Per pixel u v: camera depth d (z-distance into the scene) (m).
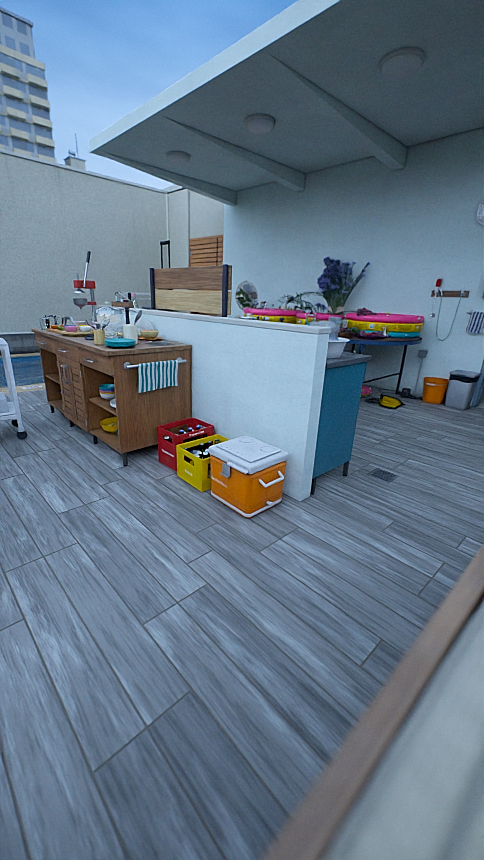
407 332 3.916
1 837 0.795
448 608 0.453
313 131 3.833
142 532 1.794
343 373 2.061
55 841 0.792
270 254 5.854
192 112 3.528
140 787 0.878
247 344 2.158
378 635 1.292
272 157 4.579
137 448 2.491
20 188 5.807
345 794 0.279
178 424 2.584
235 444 2.040
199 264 7.201
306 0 2.304
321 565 1.620
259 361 2.115
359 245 4.773
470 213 3.851
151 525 1.850
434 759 0.287
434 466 2.636
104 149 4.536
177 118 3.660
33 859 0.767
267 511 2.006
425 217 4.158
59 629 1.271
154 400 2.479
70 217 6.378
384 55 2.626
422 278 4.308
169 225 7.605
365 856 0.238
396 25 2.343
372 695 1.097
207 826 0.821
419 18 2.282
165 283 2.871
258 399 2.186
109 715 1.022
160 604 1.385
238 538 1.775
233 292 6.641
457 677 0.356
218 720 1.018
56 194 6.151
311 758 0.944
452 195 3.933
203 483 2.163
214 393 2.488
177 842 0.795
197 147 4.356
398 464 2.645
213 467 2.041
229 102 3.321
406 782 0.275
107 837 0.799
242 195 6.025
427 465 2.646
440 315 4.249
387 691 0.355
